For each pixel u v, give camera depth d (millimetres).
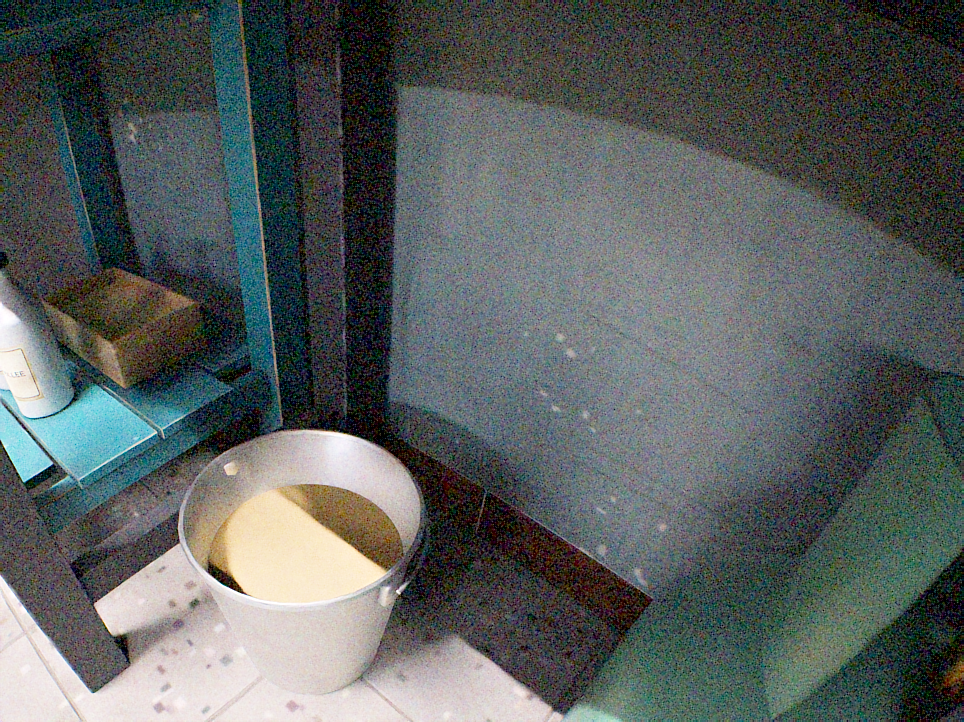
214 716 670
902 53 144
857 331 302
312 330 688
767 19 205
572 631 715
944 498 107
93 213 955
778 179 285
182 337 812
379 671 696
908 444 130
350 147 482
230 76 499
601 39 309
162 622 757
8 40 373
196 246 919
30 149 897
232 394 778
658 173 358
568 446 613
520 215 481
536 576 776
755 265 343
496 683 676
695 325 417
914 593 119
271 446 626
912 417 132
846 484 374
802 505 421
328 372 717
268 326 752
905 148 189
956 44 93
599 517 635
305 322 836
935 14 90
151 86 719
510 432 669
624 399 521
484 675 684
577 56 334
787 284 330
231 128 554
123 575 641
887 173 212
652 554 601
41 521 492
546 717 645
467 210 521
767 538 469
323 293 631
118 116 829
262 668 652
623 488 585
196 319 810
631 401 516
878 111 188
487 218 510
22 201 958
